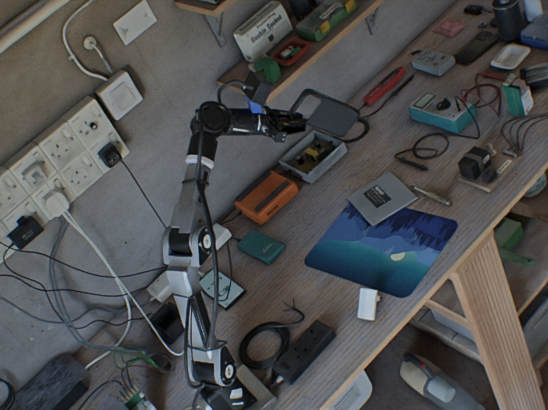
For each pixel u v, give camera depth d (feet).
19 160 6.035
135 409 5.993
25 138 6.151
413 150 7.155
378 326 5.919
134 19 6.378
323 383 5.750
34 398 6.626
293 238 6.971
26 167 6.083
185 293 5.303
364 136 7.590
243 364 6.087
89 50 6.246
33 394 6.667
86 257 6.820
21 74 5.969
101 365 6.794
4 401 6.761
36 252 6.198
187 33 6.746
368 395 8.799
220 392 5.624
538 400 7.692
